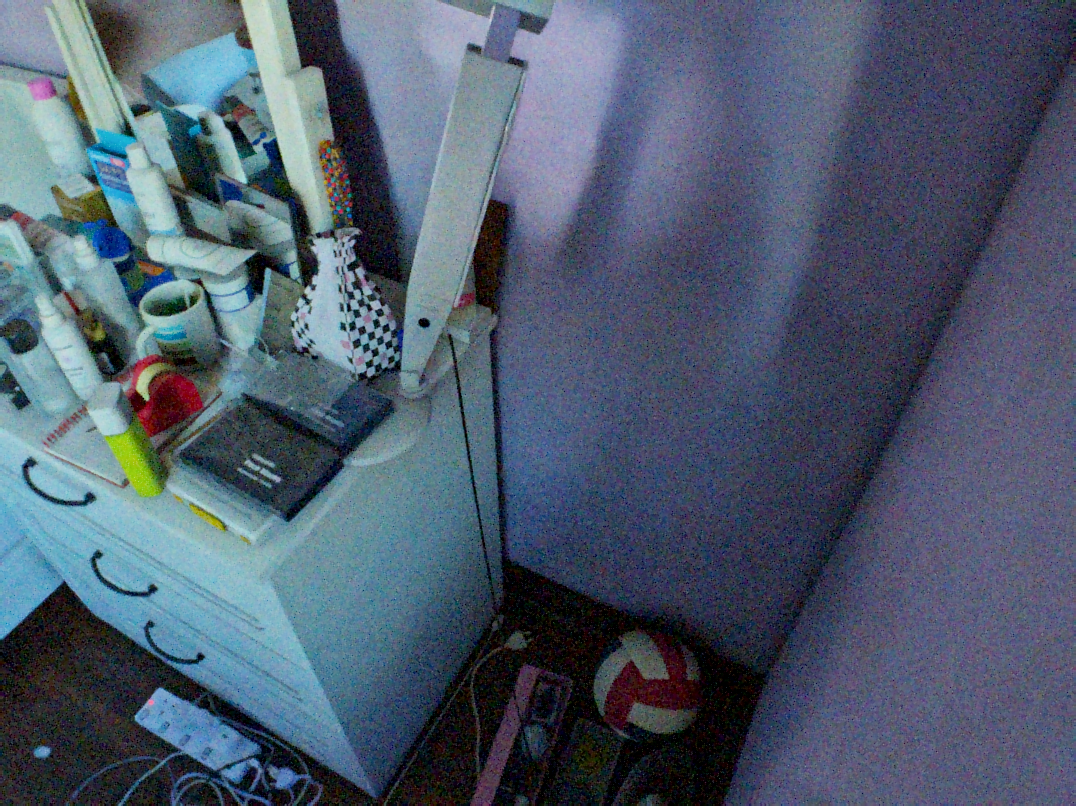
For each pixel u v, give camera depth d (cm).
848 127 70.9
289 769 133.8
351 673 105.2
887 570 60.9
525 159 91.7
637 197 87.5
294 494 76.8
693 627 141.3
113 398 73.1
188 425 89.8
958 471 48.9
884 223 75.2
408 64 90.9
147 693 146.9
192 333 93.0
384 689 118.3
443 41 86.4
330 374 91.3
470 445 116.6
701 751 139.5
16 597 142.7
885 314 81.6
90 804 131.1
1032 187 56.6
